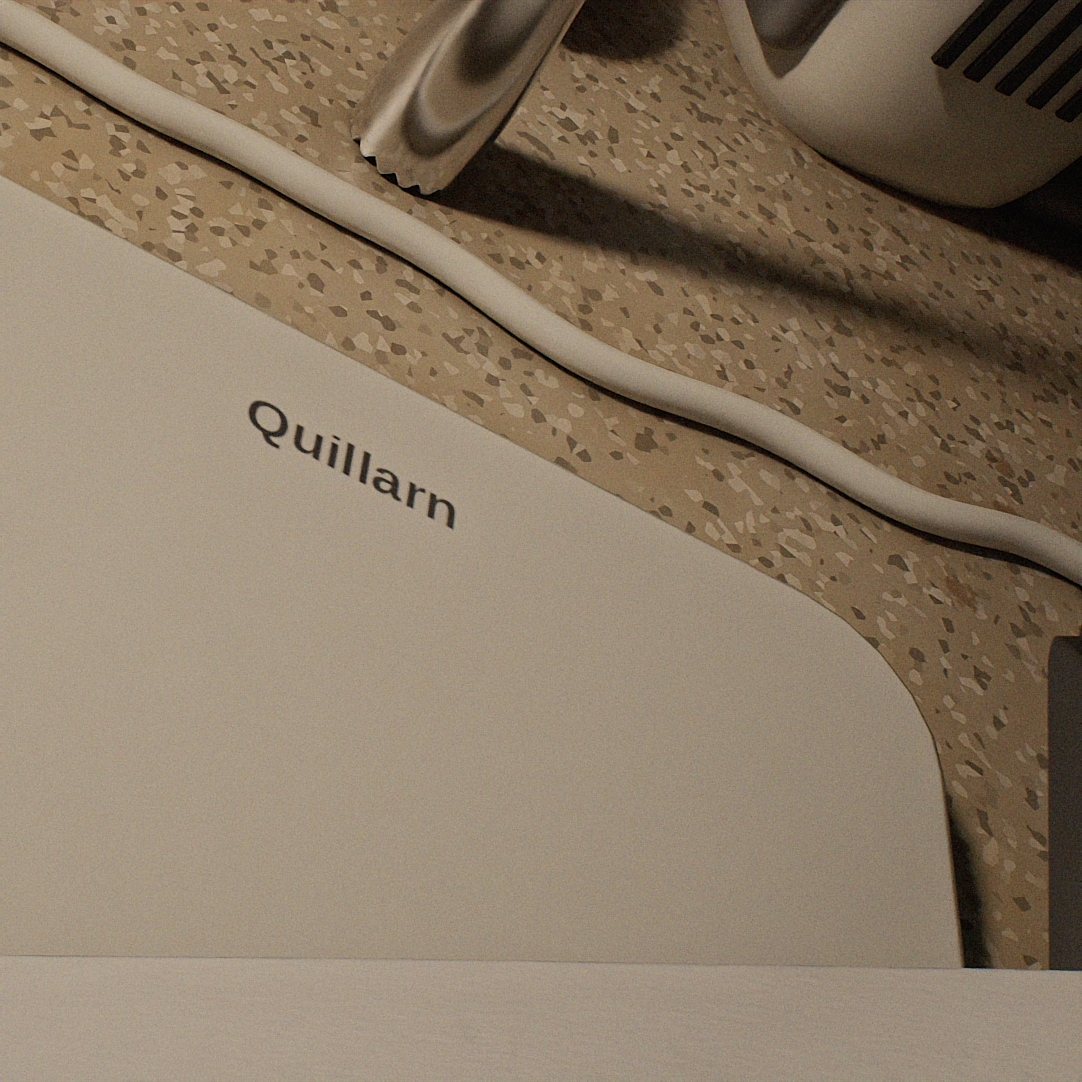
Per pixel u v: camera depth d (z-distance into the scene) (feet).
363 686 0.747
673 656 0.833
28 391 0.766
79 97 0.994
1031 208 1.349
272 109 1.059
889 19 1.213
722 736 0.816
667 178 1.191
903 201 1.302
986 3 1.181
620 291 1.095
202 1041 0.190
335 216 1.010
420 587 0.793
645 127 1.217
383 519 0.808
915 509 1.060
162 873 0.657
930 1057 0.181
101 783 0.668
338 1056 0.184
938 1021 0.193
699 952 0.738
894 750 0.858
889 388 1.153
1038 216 1.355
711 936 0.745
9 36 0.983
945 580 1.059
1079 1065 0.178
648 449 1.017
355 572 0.783
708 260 1.154
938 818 0.843
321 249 1.002
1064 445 1.199
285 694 0.728
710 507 1.010
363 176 1.057
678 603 0.856
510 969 0.216
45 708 0.677
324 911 0.676
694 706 0.820
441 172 1.056
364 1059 0.183
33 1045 0.190
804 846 0.797
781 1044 0.185
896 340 1.190
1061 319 1.296
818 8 1.229
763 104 1.301
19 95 0.974
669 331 1.092
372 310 0.990
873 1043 0.185
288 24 1.116
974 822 0.947
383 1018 0.195
